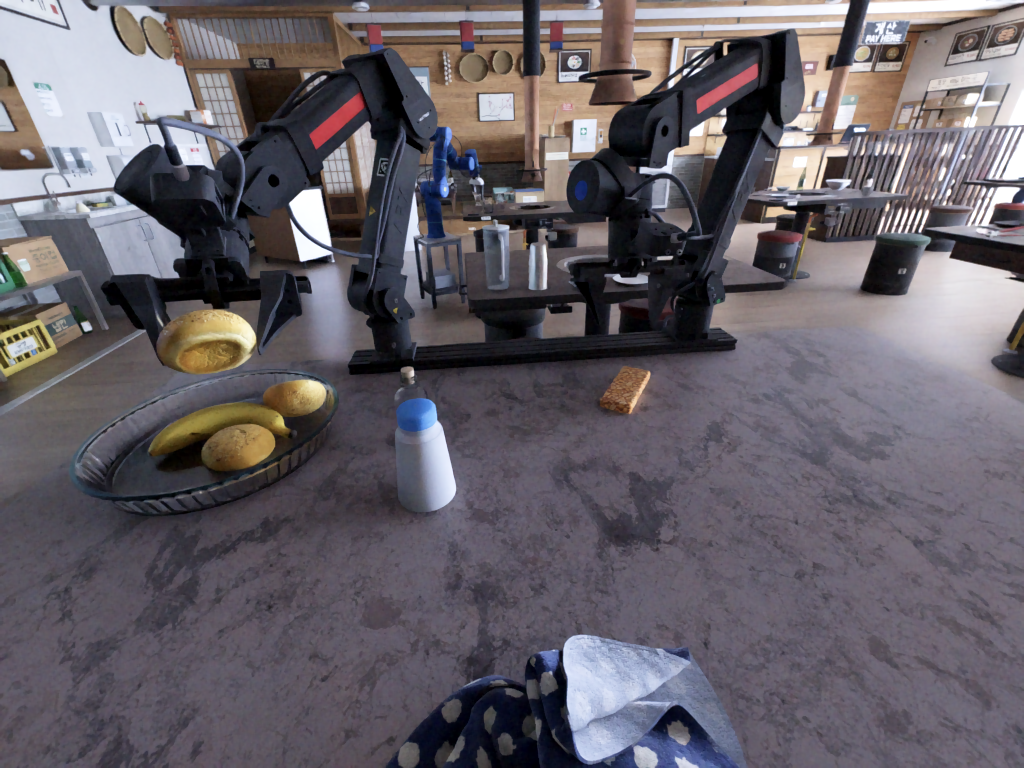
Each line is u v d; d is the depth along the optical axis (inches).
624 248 23.15
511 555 15.89
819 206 147.38
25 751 11.20
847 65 138.60
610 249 23.84
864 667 12.29
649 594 14.38
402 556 16.00
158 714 11.79
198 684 12.41
